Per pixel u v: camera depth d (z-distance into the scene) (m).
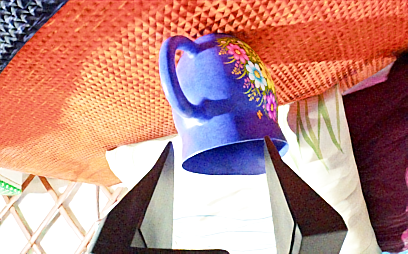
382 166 0.336
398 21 0.287
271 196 0.142
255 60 0.224
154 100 0.342
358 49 0.325
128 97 0.324
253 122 0.186
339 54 0.327
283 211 0.113
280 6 0.238
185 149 0.193
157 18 0.223
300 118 0.279
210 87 0.197
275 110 0.213
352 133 0.361
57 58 0.240
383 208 0.352
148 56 0.264
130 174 0.439
